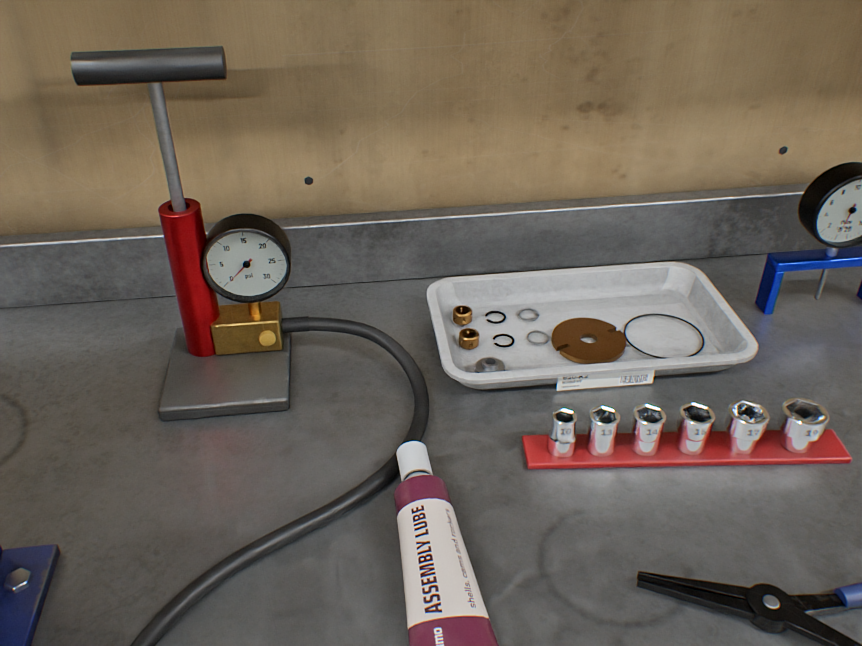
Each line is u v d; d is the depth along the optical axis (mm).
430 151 673
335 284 711
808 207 615
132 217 679
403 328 654
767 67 663
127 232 671
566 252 715
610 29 632
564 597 444
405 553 446
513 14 618
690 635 425
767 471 519
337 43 616
